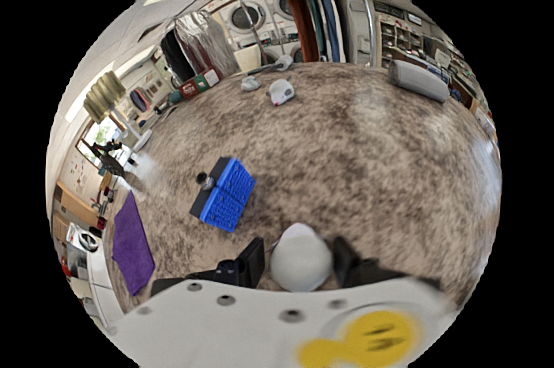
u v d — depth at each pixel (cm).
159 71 211.2
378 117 18.1
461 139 9.1
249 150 21.4
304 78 32.1
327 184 15.1
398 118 16.8
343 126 18.9
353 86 24.8
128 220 23.0
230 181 13.6
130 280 12.2
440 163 10.6
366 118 18.6
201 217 11.4
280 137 21.0
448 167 9.6
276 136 21.4
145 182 29.1
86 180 106.1
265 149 20.5
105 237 27.0
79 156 77.1
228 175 13.3
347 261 6.6
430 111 15.2
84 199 99.6
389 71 22.5
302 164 17.4
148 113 238.9
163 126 51.0
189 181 22.2
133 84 150.7
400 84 20.3
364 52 325.7
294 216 14.3
